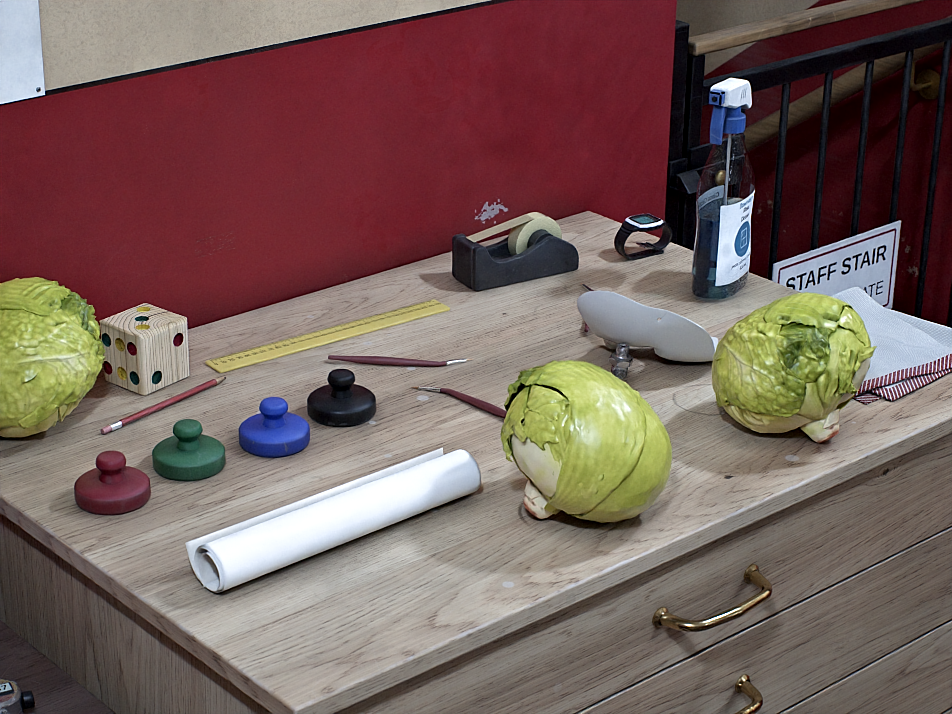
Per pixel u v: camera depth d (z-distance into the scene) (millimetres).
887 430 2128
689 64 2800
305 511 1856
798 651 2131
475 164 2567
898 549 2197
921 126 3717
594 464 1844
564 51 2607
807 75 2970
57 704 1859
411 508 1914
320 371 2243
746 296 2458
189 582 1825
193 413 2142
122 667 1891
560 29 2590
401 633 1752
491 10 2502
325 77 2365
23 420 2031
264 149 2339
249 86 2297
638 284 2488
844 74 3731
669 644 1976
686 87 2815
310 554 1849
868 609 2196
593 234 2644
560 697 1889
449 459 1956
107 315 2268
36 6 2084
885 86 3756
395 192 2493
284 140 2354
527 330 2354
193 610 1782
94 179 2200
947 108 3663
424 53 2453
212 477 2010
